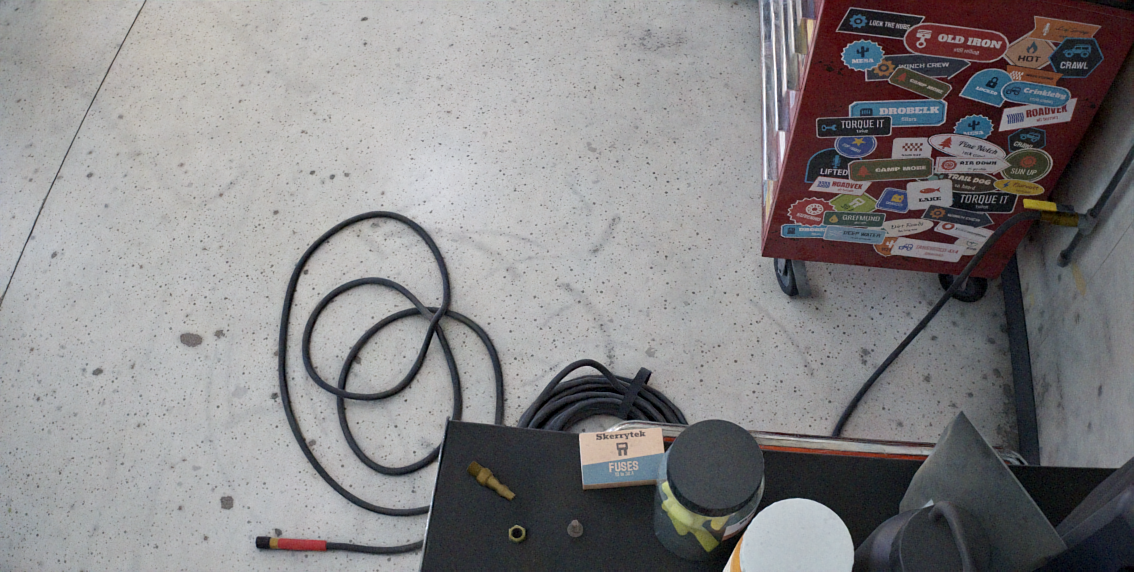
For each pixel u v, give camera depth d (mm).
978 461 673
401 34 2655
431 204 2339
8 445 2023
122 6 2803
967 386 2035
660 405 2007
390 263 2253
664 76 2537
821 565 569
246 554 1891
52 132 2532
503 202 2335
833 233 1924
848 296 2167
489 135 2447
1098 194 1652
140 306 2214
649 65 2560
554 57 2585
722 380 2069
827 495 834
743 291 2184
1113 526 569
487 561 815
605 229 2284
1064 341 1774
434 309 2167
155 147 2477
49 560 1877
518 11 2687
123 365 2130
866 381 2028
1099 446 1554
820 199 1834
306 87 2563
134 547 1897
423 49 2620
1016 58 1430
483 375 2094
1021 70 1450
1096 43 1362
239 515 1936
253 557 1887
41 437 2034
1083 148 1731
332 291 2200
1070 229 1784
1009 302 2107
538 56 2589
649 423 1005
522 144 2427
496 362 2093
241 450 2014
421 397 2071
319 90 2555
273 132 2483
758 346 2109
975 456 674
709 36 2614
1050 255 1884
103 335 2174
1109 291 1580
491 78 2551
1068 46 1382
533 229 2290
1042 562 644
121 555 1887
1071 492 818
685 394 2055
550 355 2115
